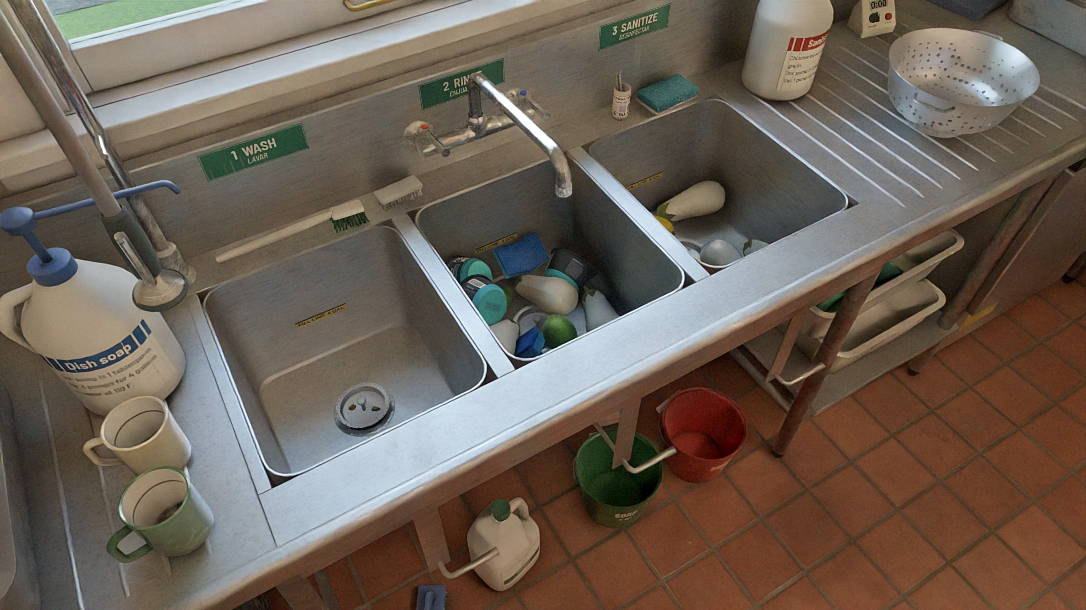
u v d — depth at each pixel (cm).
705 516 190.9
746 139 155.2
